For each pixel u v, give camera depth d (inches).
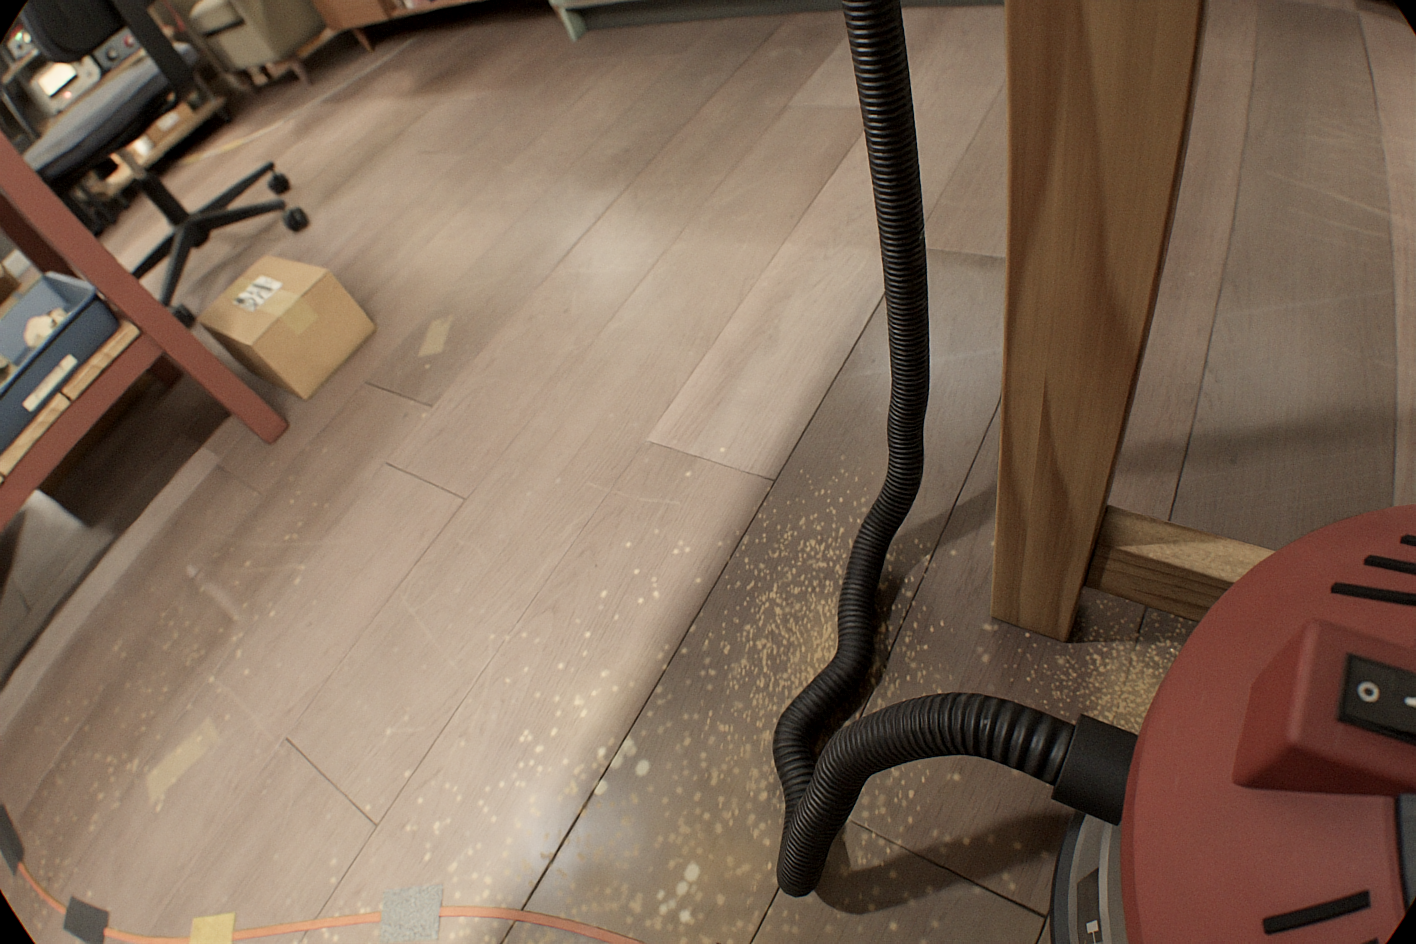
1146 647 22.59
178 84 51.77
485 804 26.04
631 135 55.32
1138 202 10.57
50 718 35.95
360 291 53.34
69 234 31.93
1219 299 29.84
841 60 53.09
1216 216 32.77
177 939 25.70
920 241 18.87
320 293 44.90
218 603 37.19
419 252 54.14
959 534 27.04
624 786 25.01
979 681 23.61
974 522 27.16
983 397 30.53
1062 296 12.78
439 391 42.37
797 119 49.37
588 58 69.00
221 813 28.99
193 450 47.50
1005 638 24.20
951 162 41.22
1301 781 7.26
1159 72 8.90
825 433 31.89
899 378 22.55
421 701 29.61
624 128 56.48
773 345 36.26
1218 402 26.94
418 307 49.10
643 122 56.13
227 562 39.02
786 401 33.70
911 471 24.70
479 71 77.19
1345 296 27.86
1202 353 28.49
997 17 50.87
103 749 33.31
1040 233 11.99
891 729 14.75
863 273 37.54
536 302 44.99
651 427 35.32
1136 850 9.15
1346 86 35.84
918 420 23.68
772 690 25.56
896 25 14.44
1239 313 29.07
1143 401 28.03
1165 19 8.33
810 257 39.63
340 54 106.87
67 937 26.89
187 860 27.98
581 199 51.36
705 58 60.50
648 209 47.77
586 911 22.76
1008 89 10.30
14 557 47.73
